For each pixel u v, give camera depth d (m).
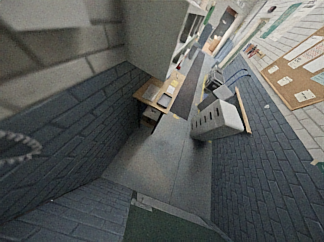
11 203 0.278
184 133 1.750
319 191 0.624
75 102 0.305
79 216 0.422
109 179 1.008
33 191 0.326
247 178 1.038
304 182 0.694
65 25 0.175
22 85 0.184
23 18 0.133
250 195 0.940
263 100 1.332
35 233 0.297
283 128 0.964
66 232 0.337
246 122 1.334
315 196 0.628
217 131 1.245
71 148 0.392
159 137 1.503
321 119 0.767
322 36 1.046
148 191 1.086
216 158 1.596
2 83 0.163
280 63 1.364
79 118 0.355
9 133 0.191
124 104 0.653
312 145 0.744
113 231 0.424
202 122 1.505
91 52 0.274
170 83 0.938
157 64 0.392
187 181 1.318
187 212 1.091
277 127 1.017
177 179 1.280
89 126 0.428
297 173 0.743
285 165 0.824
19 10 0.128
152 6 0.253
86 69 0.285
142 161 1.225
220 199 1.194
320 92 0.842
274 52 1.588
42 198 0.383
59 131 0.305
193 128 1.743
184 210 1.128
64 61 0.227
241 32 3.564
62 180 0.442
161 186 1.163
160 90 0.813
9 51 0.153
